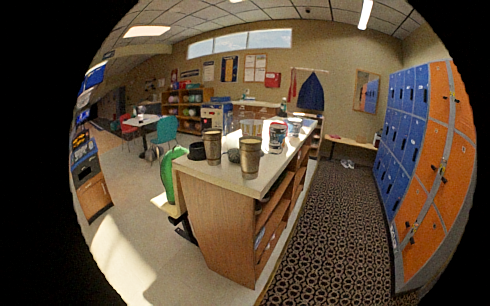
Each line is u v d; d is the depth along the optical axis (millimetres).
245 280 874
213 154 634
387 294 713
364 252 1214
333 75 2726
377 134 2579
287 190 1367
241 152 546
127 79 5266
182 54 3683
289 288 944
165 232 1254
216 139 613
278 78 2992
